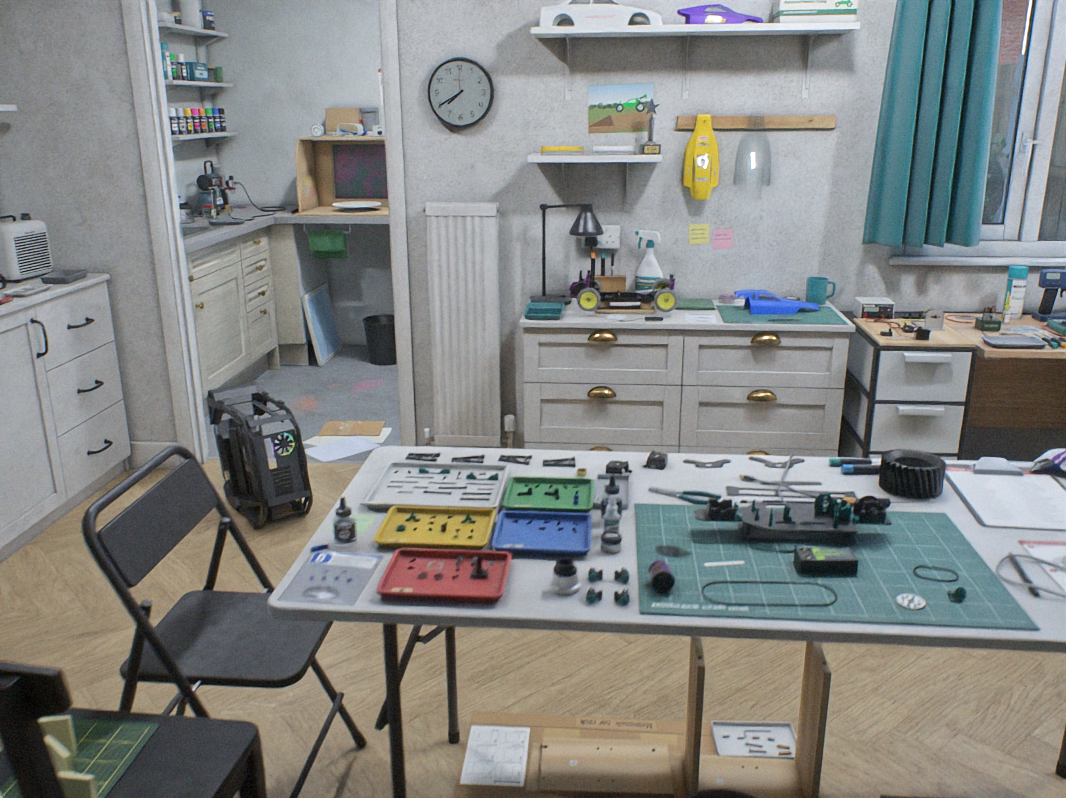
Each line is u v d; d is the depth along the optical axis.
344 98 5.636
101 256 3.772
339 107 5.654
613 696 2.451
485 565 1.589
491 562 1.595
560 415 3.345
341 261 5.943
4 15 3.519
